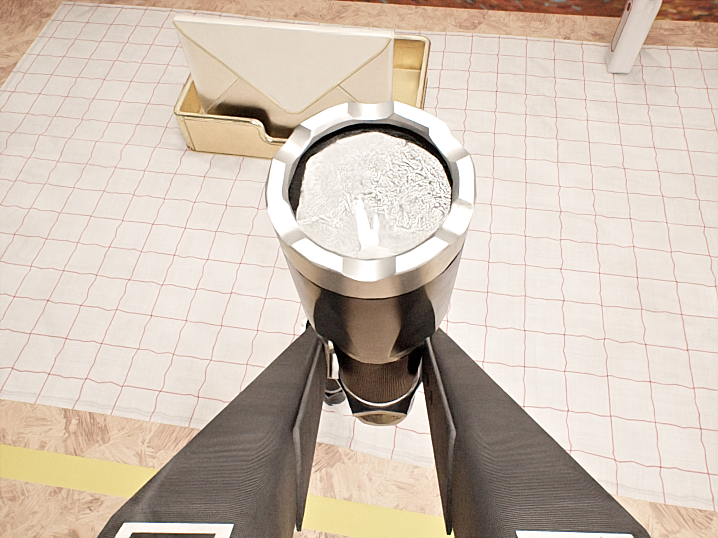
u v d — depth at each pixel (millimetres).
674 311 589
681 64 791
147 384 564
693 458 511
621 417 532
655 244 634
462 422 110
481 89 778
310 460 128
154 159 725
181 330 595
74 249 655
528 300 601
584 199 669
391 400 176
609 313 590
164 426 542
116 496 510
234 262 639
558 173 693
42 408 556
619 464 508
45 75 822
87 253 652
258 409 114
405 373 155
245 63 621
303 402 120
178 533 77
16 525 500
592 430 526
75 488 514
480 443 101
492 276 618
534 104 759
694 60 794
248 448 99
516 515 81
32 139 747
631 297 599
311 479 511
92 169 721
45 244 660
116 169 720
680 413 532
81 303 617
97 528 496
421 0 877
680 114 740
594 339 575
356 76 615
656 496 495
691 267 616
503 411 113
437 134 94
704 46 810
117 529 79
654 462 510
